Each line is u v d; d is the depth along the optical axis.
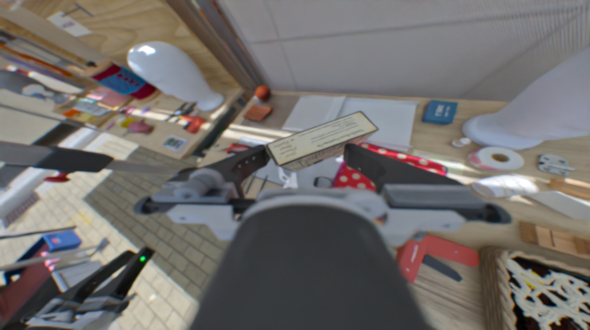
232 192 0.076
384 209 0.050
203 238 1.084
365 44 0.389
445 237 0.276
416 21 0.312
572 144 0.301
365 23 0.343
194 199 0.064
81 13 0.482
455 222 0.057
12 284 1.041
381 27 0.341
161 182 1.476
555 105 0.210
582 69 0.186
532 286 0.205
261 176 0.435
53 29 0.778
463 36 0.315
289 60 0.519
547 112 0.219
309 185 0.388
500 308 0.201
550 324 0.186
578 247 0.219
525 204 0.273
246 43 0.498
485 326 0.217
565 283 0.197
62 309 0.195
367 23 0.342
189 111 0.666
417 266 0.249
